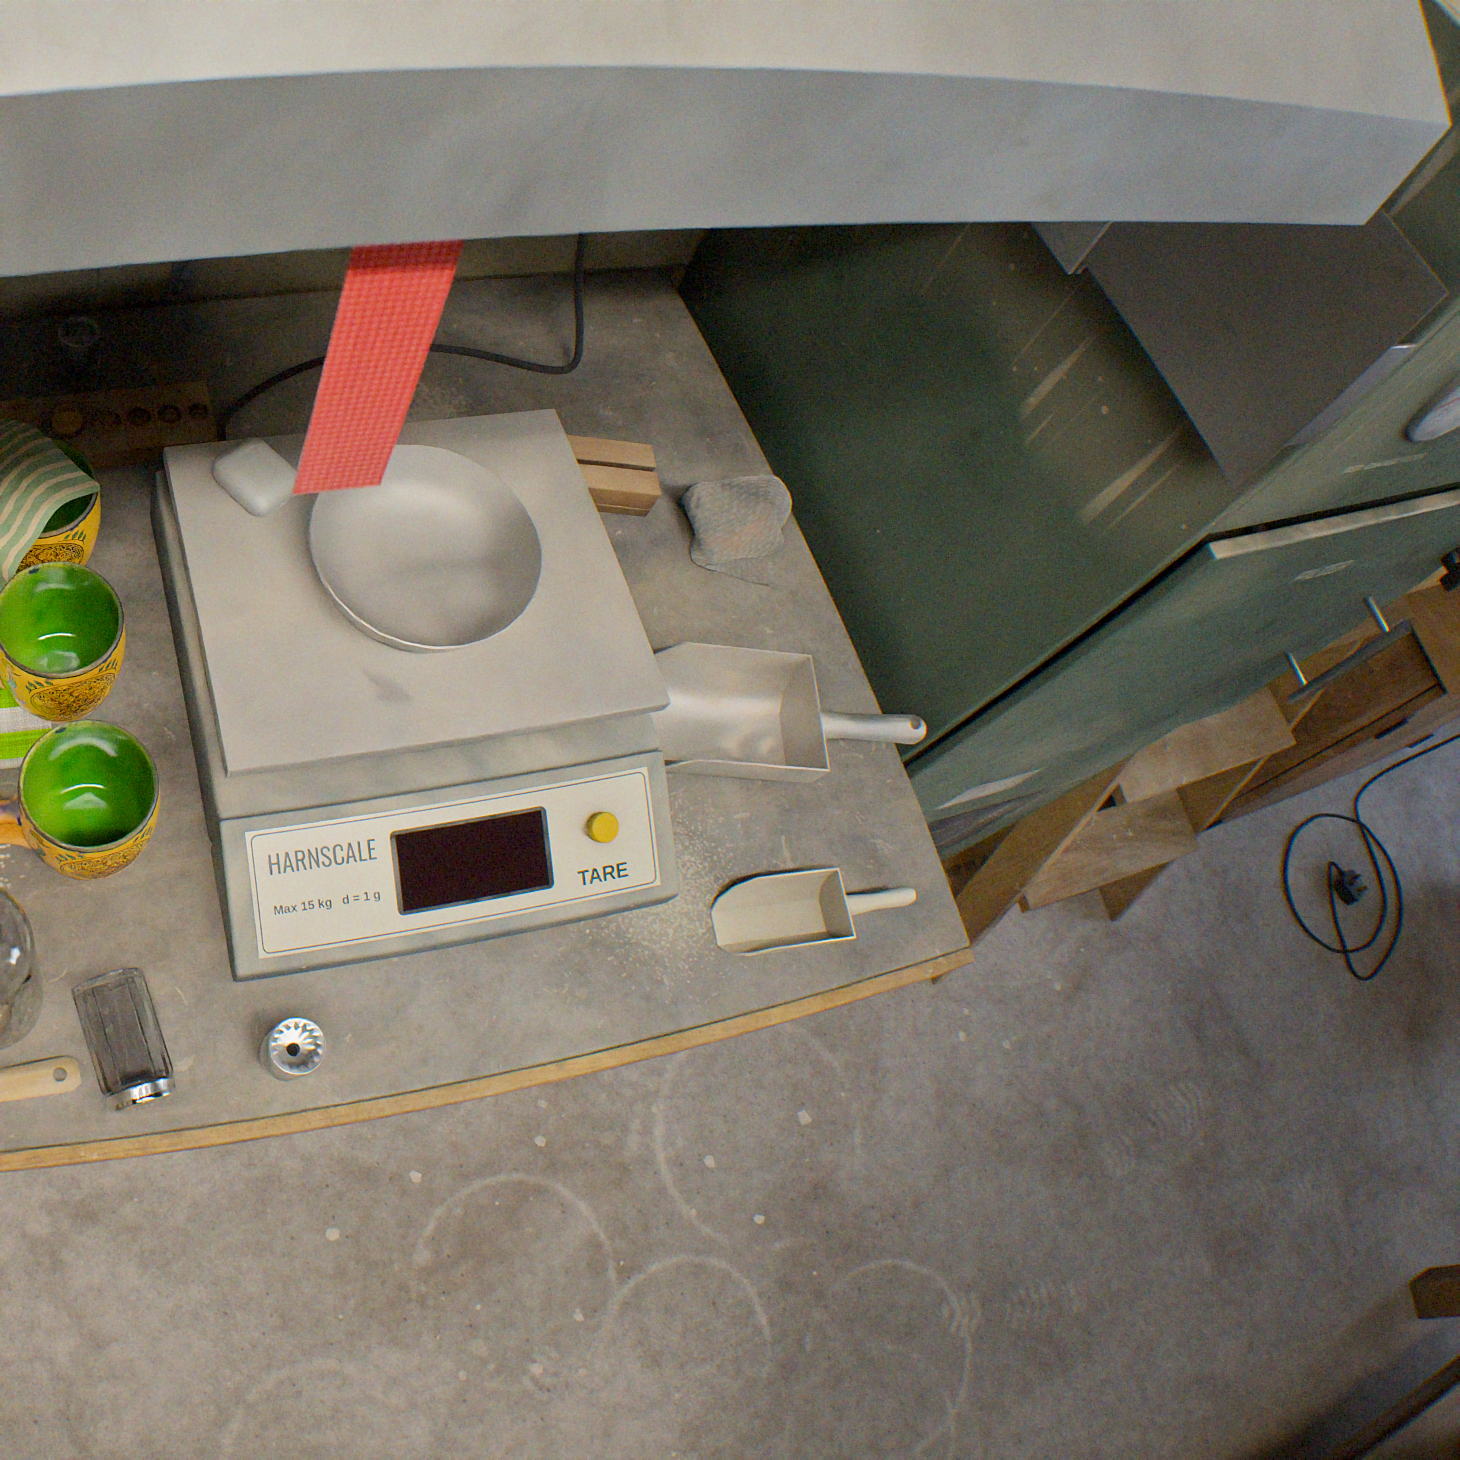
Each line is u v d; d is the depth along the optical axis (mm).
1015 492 648
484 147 191
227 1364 1272
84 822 746
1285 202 211
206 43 173
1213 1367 1067
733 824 736
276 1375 1261
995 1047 1389
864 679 789
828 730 726
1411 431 424
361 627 690
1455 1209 1084
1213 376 456
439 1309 1291
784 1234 1292
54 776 750
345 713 684
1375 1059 1256
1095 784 1149
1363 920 1387
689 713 782
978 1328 1177
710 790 751
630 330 981
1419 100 183
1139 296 499
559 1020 676
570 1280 1295
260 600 727
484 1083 660
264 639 713
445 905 679
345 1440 1210
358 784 696
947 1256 1239
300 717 684
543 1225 1337
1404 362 368
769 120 188
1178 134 191
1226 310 442
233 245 207
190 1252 1352
